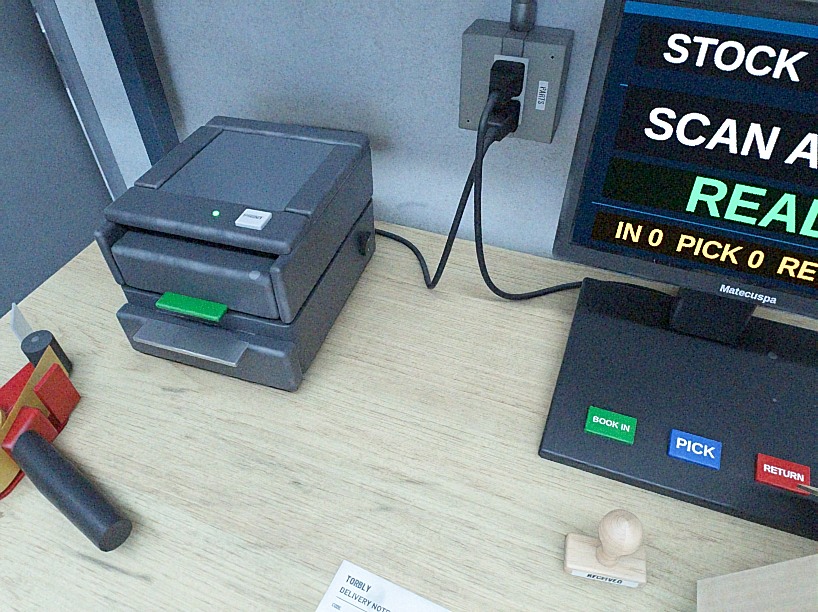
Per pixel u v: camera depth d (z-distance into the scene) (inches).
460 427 21.65
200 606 17.10
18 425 19.77
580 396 21.47
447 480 20.08
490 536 18.59
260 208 20.83
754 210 16.96
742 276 17.99
